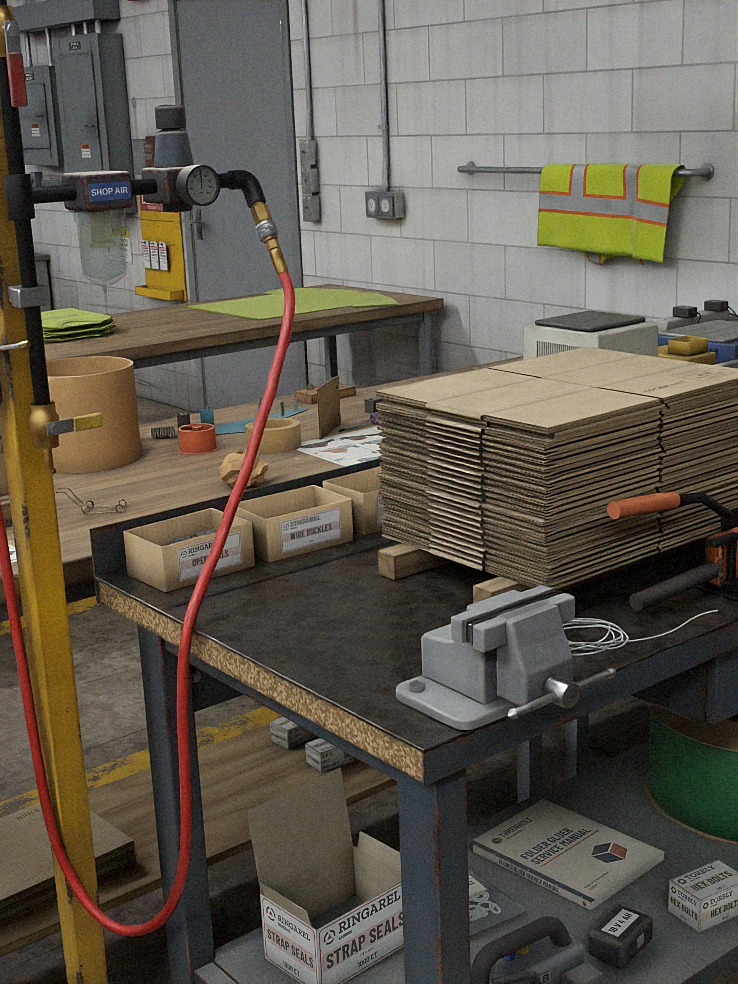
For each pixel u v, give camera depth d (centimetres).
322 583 191.9
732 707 185.6
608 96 444.8
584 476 174.1
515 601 147.7
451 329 531.3
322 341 602.5
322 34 557.6
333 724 155.2
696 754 241.9
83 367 272.3
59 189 171.3
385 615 178.9
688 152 424.0
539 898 227.3
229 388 675.6
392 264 552.1
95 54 682.8
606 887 227.1
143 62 675.9
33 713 191.8
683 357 319.0
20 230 169.3
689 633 168.7
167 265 696.7
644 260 441.0
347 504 207.9
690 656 168.4
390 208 536.5
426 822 151.4
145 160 686.2
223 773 275.5
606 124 447.9
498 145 489.8
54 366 269.9
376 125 542.1
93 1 673.9
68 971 206.7
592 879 229.6
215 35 621.2
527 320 496.4
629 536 182.8
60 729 193.2
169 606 185.5
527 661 142.0
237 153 626.7
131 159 703.4
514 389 190.8
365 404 297.3
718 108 411.8
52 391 252.9
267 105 599.9
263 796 265.6
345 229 572.3
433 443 185.2
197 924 211.2
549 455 169.5
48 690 190.7
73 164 724.9
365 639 171.1
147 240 708.0
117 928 195.3
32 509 183.6
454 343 531.5
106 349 439.9
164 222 690.1
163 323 489.6
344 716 152.9
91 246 176.3
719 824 242.2
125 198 174.4
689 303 435.8
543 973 194.7
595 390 187.9
